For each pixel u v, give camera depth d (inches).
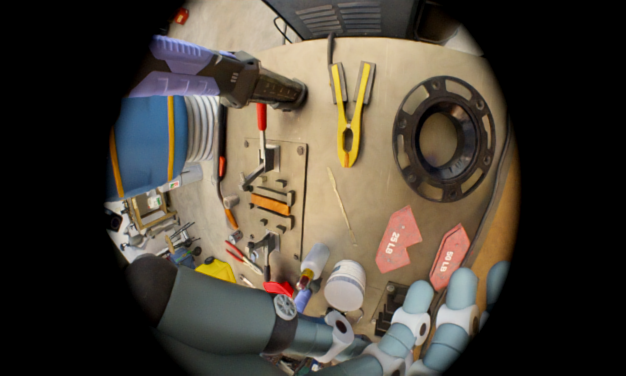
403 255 11.89
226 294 2.70
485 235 9.04
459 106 6.81
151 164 18.31
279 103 9.80
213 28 51.95
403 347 3.23
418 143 8.76
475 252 9.65
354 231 13.84
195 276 2.53
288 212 15.28
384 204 12.22
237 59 5.49
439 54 7.75
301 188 14.51
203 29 54.32
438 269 10.83
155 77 2.98
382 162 11.51
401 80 9.42
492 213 8.50
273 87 8.43
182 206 100.55
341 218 14.03
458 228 9.92
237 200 18.52
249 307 2.84
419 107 7.66
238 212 19.56
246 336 2.46
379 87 10.18
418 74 8.81
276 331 2.98
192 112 22.59
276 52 12.36
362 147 11.84
